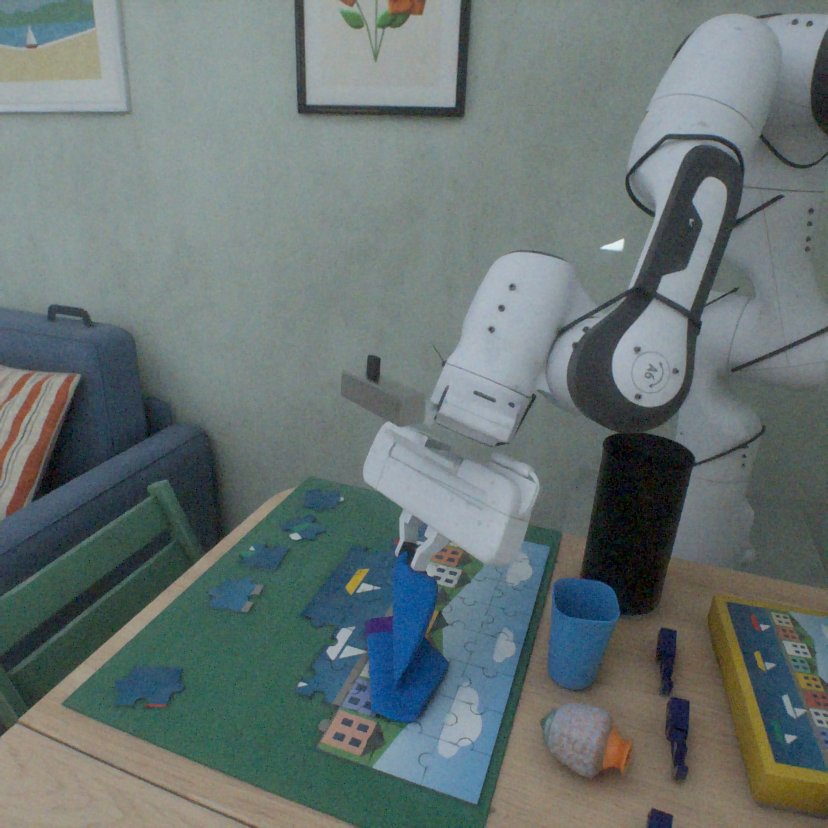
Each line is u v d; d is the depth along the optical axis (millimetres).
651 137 572
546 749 568
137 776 527
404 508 613
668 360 489
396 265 1287
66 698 590
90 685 606
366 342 1374
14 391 1340
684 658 679
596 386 497
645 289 490
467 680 634
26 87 1428
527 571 806
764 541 977
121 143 1404
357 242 1298
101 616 876
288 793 514
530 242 1180
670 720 574
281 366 1472
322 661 649
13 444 1290
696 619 739
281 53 1210
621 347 488
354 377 532
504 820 503
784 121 642
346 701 603
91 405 1402
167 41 1279
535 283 558
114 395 1409
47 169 1501
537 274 559
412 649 590
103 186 1463
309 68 1193
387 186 1234
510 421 519
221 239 1405
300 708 596
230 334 1489
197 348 1538
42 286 1643
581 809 514
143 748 549
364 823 493
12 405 1310
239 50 1235
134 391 1467
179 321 1527
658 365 486
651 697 628
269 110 1259
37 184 1528
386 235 1271
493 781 533
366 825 492
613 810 514
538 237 1172
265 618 709
